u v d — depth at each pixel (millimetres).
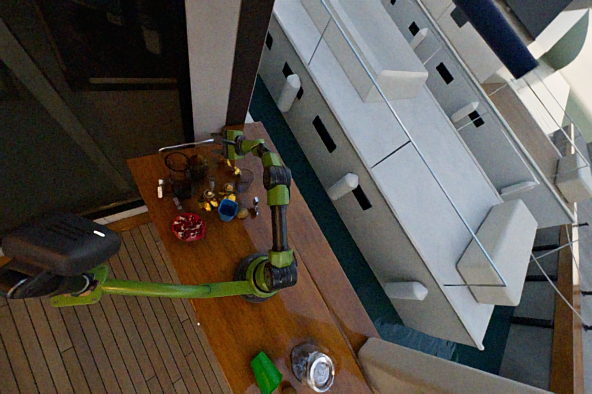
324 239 1017
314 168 3488
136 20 898
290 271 490
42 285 227
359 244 3307
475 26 2465
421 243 2480
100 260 251
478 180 4027
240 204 818
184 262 662
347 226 3379
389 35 3409
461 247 2865
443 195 3158
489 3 2312
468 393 516
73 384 1000
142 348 1152
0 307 981
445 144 3905
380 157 2730
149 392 1105
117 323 1142
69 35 747
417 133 3511
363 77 2928
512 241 2744
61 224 238
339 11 2903
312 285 837
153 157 731
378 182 2454
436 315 2586
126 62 809
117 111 866
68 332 1050
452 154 3889
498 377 517
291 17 2952
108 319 1131
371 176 2481
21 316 1000
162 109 966
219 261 710
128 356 1116
